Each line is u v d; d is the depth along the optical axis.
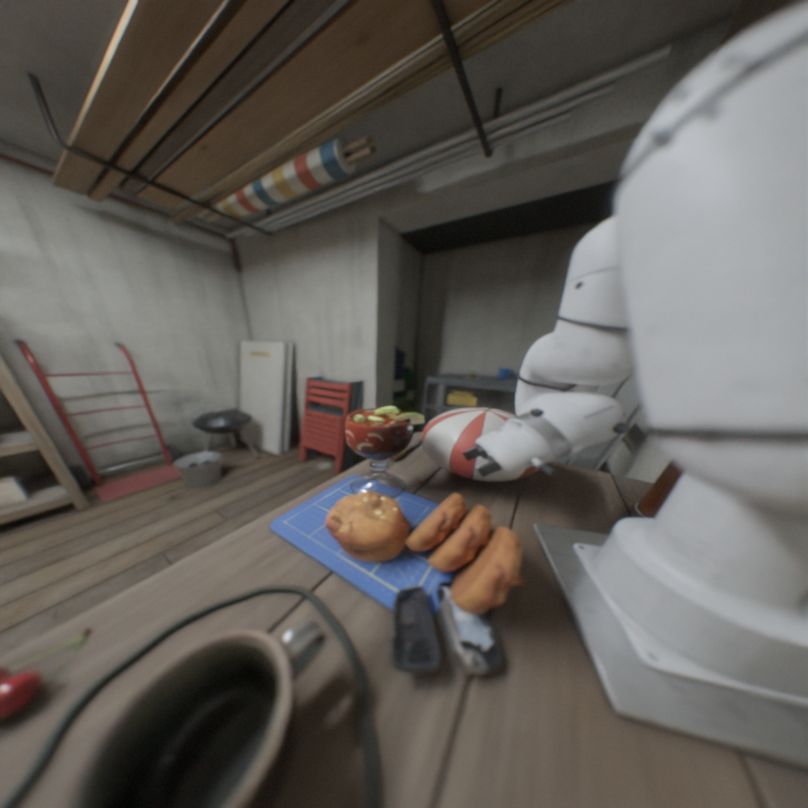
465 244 1.911
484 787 0.135
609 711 0.166
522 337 1.939
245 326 2.186
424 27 0.559
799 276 0.088
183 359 1.882
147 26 0.574
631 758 0.147
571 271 0.248
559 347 0.263
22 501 1.214
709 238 0.104
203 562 0.269
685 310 0.113
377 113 0.938
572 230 1.599
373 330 1.537
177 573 0.255
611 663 0.187
